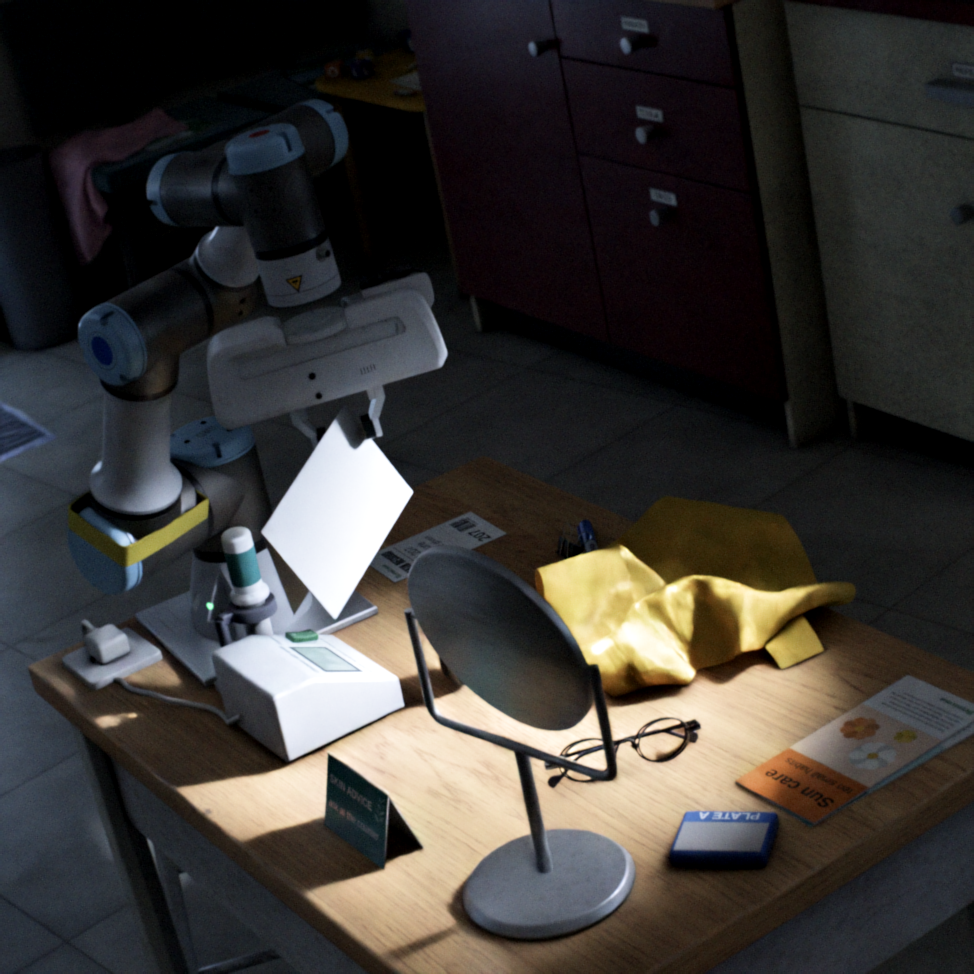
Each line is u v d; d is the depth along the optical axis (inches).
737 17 151.14
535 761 76.77
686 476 163.87
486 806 74.76
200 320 79.22
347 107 214.67
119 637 88.49
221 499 85.90
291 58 230.32
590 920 67.40
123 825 90.03
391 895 71.01
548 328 191.75
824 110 151.57
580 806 73.69
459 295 207.33
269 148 68.56
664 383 179.71
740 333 163.70
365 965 69.35
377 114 230.42
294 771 79.11
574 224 177.02
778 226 158.09
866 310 156.17
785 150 156.67
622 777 74.81
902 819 69.75
